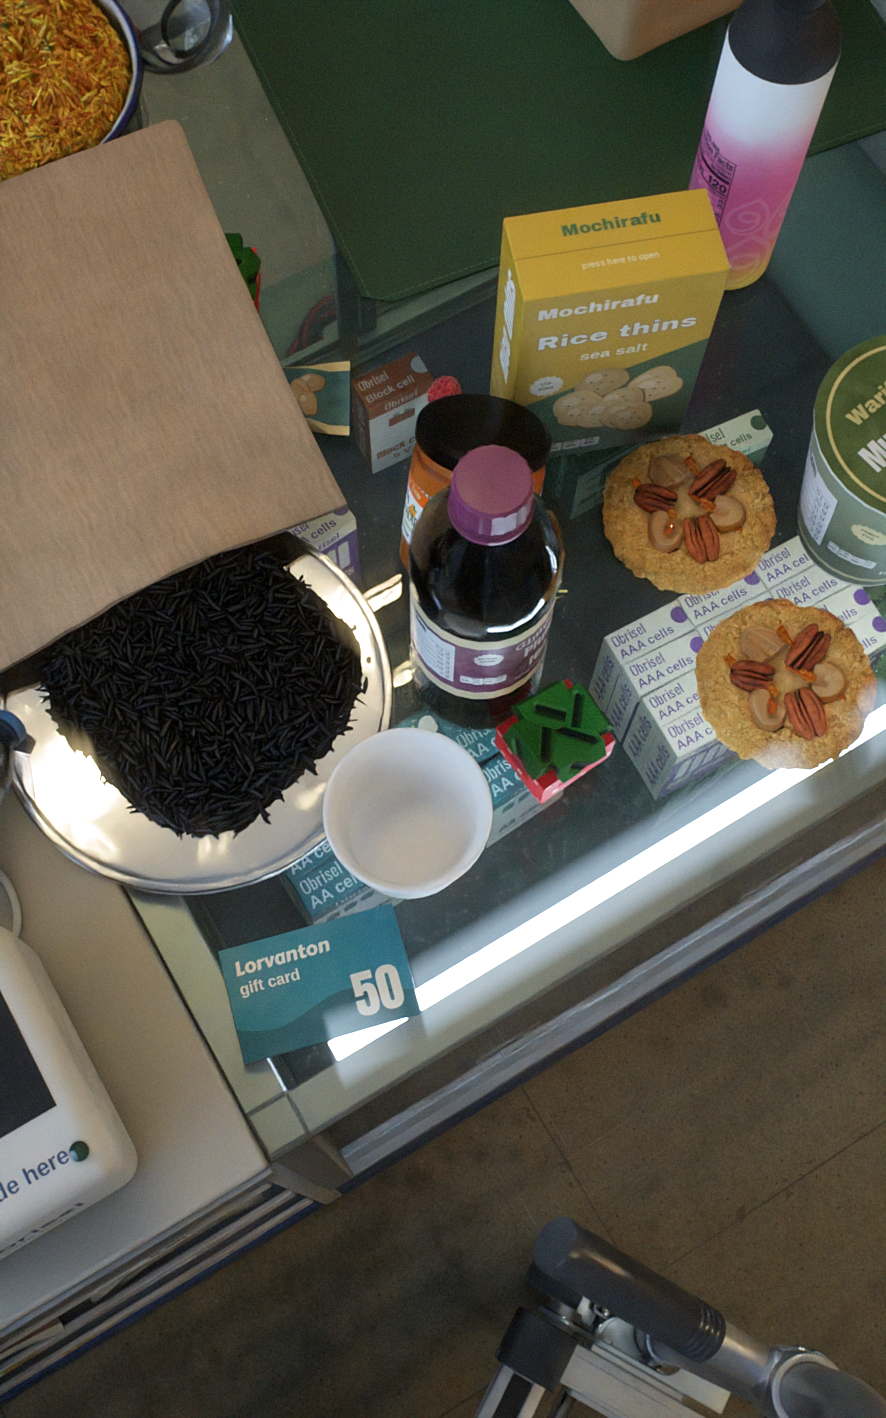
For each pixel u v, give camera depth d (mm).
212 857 726
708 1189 1538
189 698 723
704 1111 1564
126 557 742
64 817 733
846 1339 1490
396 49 895
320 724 734
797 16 666
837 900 1640
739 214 772
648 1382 1221
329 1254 1514
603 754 698
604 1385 1222
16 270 724
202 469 761
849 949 1622
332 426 802
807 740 737
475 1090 1162
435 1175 1541
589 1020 1180
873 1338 1491
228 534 751
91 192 731
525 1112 1563
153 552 743
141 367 756
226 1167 683
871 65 895
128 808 730
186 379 764
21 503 743
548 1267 753
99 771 731
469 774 688
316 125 876
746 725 740
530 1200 1533
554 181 863
